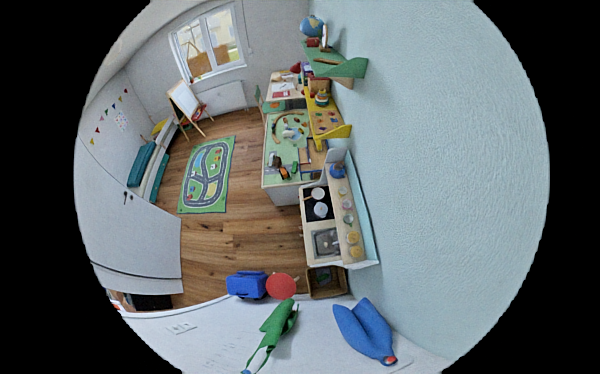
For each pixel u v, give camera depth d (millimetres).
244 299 964
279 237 1482
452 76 146
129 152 1345
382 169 518
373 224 624
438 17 80
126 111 1037
